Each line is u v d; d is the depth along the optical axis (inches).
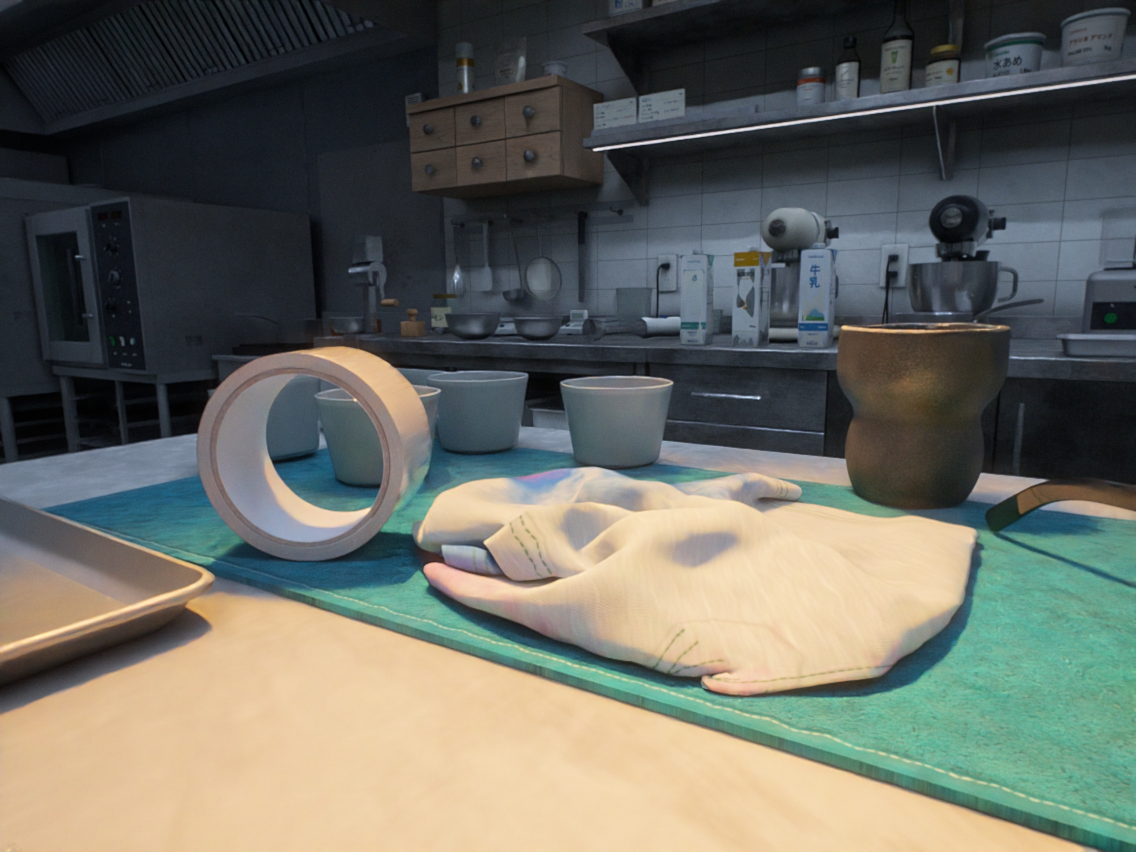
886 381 15.91
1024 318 79.37
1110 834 6.57
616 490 13.41
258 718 8.84
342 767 7.89
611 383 22.73
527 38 108.55
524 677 9.72
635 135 89.67
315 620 11.53
